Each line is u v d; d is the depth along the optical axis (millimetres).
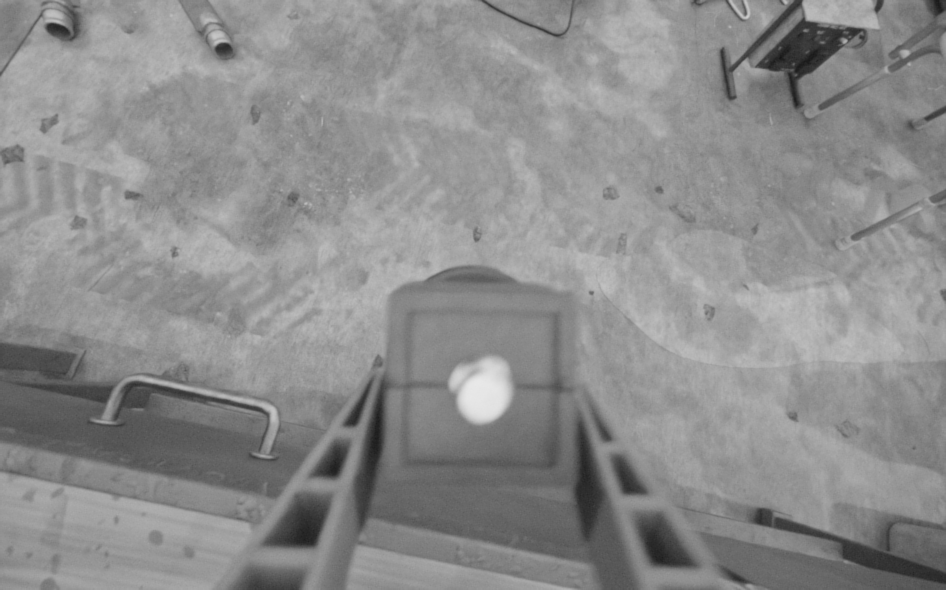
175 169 1160
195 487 198
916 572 740
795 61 1351
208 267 1095
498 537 217
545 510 345
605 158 1323
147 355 1020
